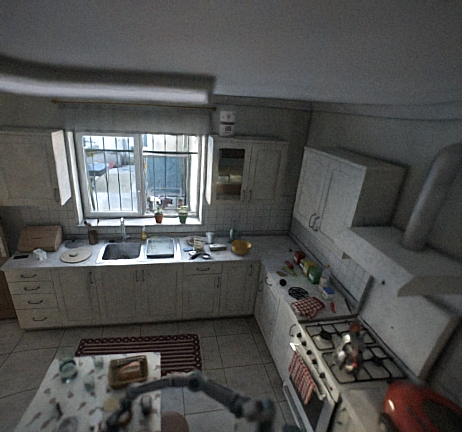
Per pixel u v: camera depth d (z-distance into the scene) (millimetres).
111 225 3194
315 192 2424
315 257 3039
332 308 2343
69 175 2920
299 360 2053
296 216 2772
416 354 1771
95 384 1744
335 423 1751
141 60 600
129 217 3421
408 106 1763
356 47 348
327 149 2445
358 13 241
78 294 2864
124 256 3207
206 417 2303
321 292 2560
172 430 1776
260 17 256
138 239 3289
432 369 1737
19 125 2646
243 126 3024
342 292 2552
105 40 402
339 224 2095
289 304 2378
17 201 2612
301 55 425
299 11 235
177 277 2985
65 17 315
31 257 2784
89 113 2662
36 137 2419
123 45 433
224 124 2775
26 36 460
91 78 849
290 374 2183
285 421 2311
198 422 2261
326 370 1816
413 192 1814
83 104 2637
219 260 2966
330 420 1811
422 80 651
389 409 1457
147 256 2928
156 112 2783
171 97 933
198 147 3219
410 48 362
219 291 3159
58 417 1574
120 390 1720
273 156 2872
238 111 2952
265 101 2917
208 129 2919
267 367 2806
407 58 415
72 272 2749
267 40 344
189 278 3017
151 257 2947
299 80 815
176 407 2365
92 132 2942
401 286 1387
